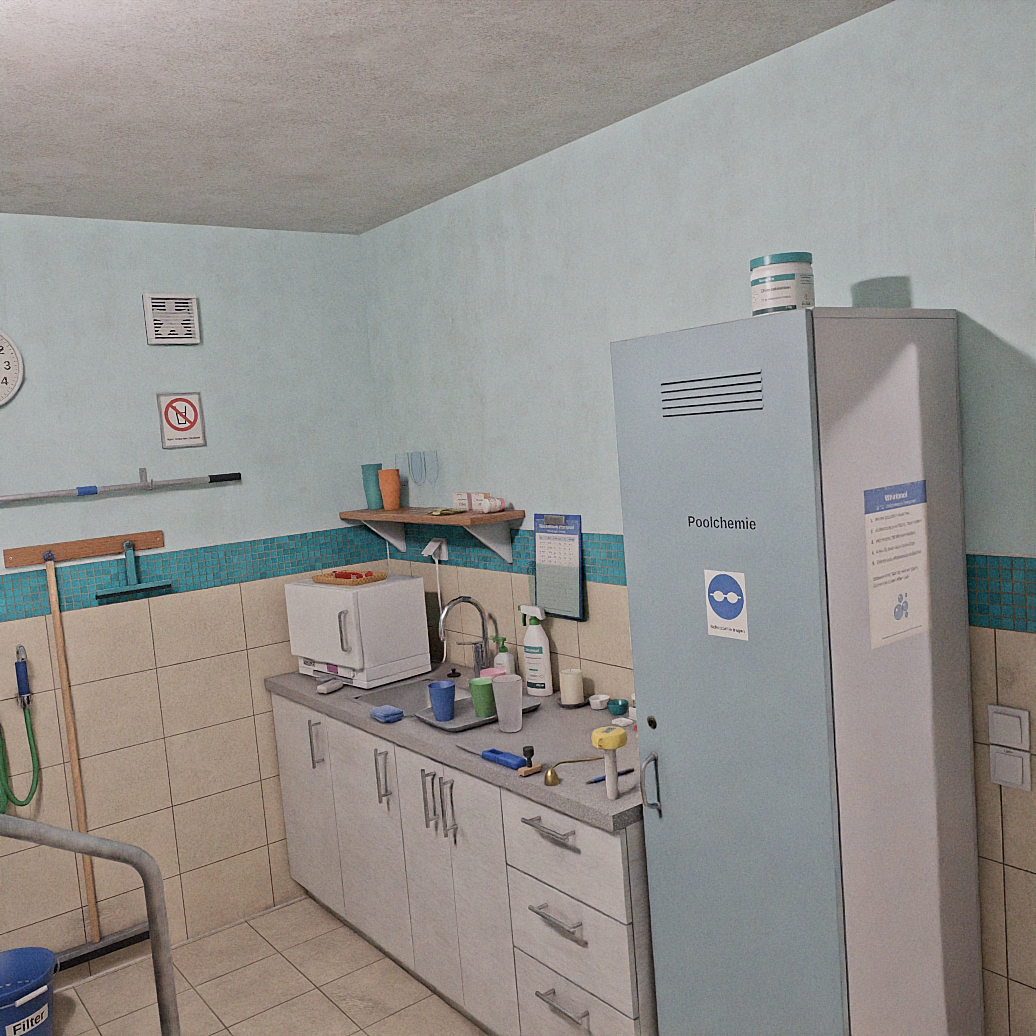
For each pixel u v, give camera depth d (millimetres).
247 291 3577
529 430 3128
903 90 2005
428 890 2861
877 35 2036
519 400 3151
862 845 1807
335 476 3808
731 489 1848
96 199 3017
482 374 3296
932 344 1912
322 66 2100
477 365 3313
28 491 3151
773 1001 1917
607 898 2198
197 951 3420
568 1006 2368
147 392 3370
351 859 3262
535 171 2954
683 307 2549
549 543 3097
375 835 3097
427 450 3630
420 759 2806
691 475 1924
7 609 3121
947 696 1976
